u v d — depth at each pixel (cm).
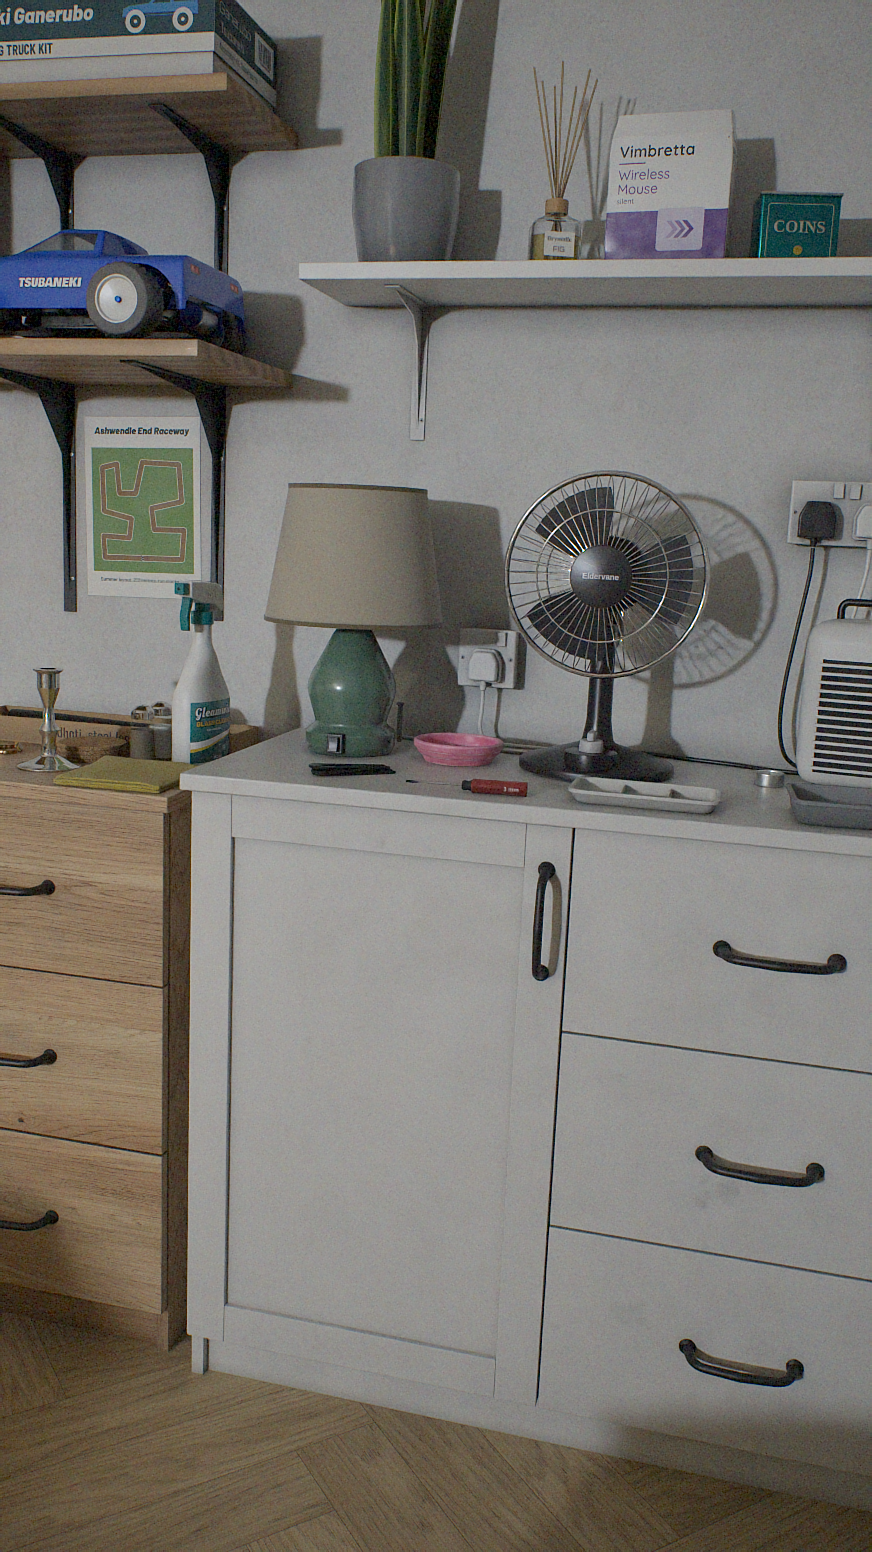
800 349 176.7
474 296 179.4
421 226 170.8
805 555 181.0
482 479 190.7
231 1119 170.0
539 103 167.4
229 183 192.9
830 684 161.7
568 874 152.1
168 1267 181.4
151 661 209.1
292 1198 169.7
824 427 177.6
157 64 168.8
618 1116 155.5
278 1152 169.1
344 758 176.7
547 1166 158.9
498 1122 160.5
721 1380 157.7
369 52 184.7
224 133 183.0
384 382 192.0
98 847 170.9
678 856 148.4
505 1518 155.5
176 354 164.0
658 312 180.6
